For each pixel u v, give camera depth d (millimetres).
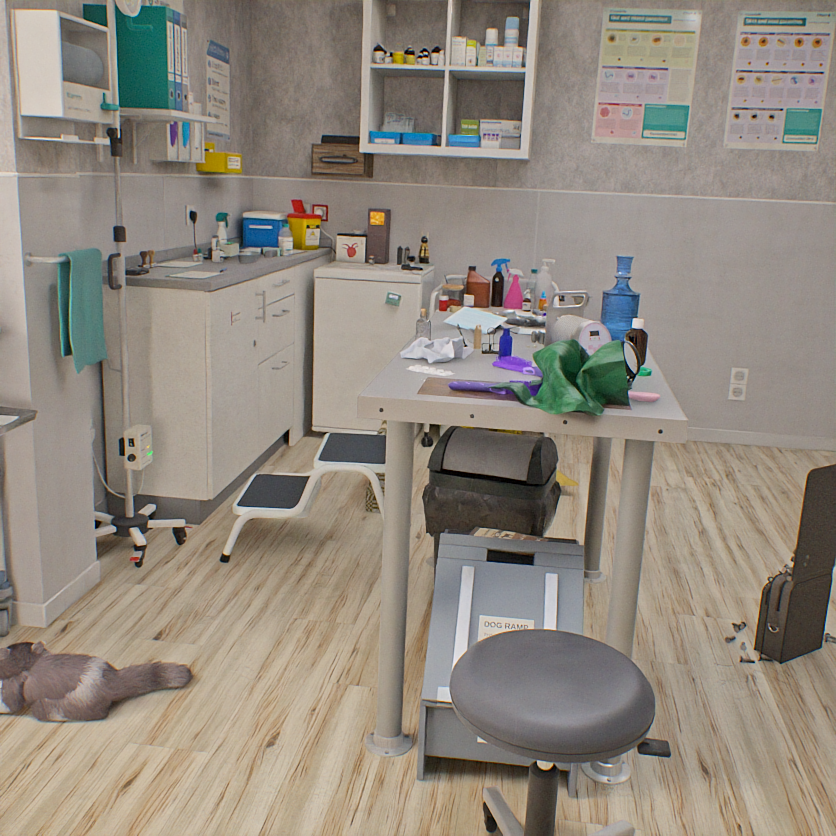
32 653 2230
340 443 3265
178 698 2314
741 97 4471
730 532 3604
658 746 1563
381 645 2092
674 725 2295
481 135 4488
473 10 4547
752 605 2978
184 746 2125
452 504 2766
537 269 4642
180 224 3980
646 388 2061
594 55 4519
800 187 4532
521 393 1874
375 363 4469
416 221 4821
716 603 2980
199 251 3882
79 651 2515
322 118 4768
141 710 2257
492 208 4752
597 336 2317
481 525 2760
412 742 2177
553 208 4711
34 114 2313
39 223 2452
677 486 4129
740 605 2974
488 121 4469
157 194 3728
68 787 1970
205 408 3322
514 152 4304
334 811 1931
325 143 4653
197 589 2913
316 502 3725
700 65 4465
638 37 4471
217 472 3435
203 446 3358
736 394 4795
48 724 2186
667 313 4756
